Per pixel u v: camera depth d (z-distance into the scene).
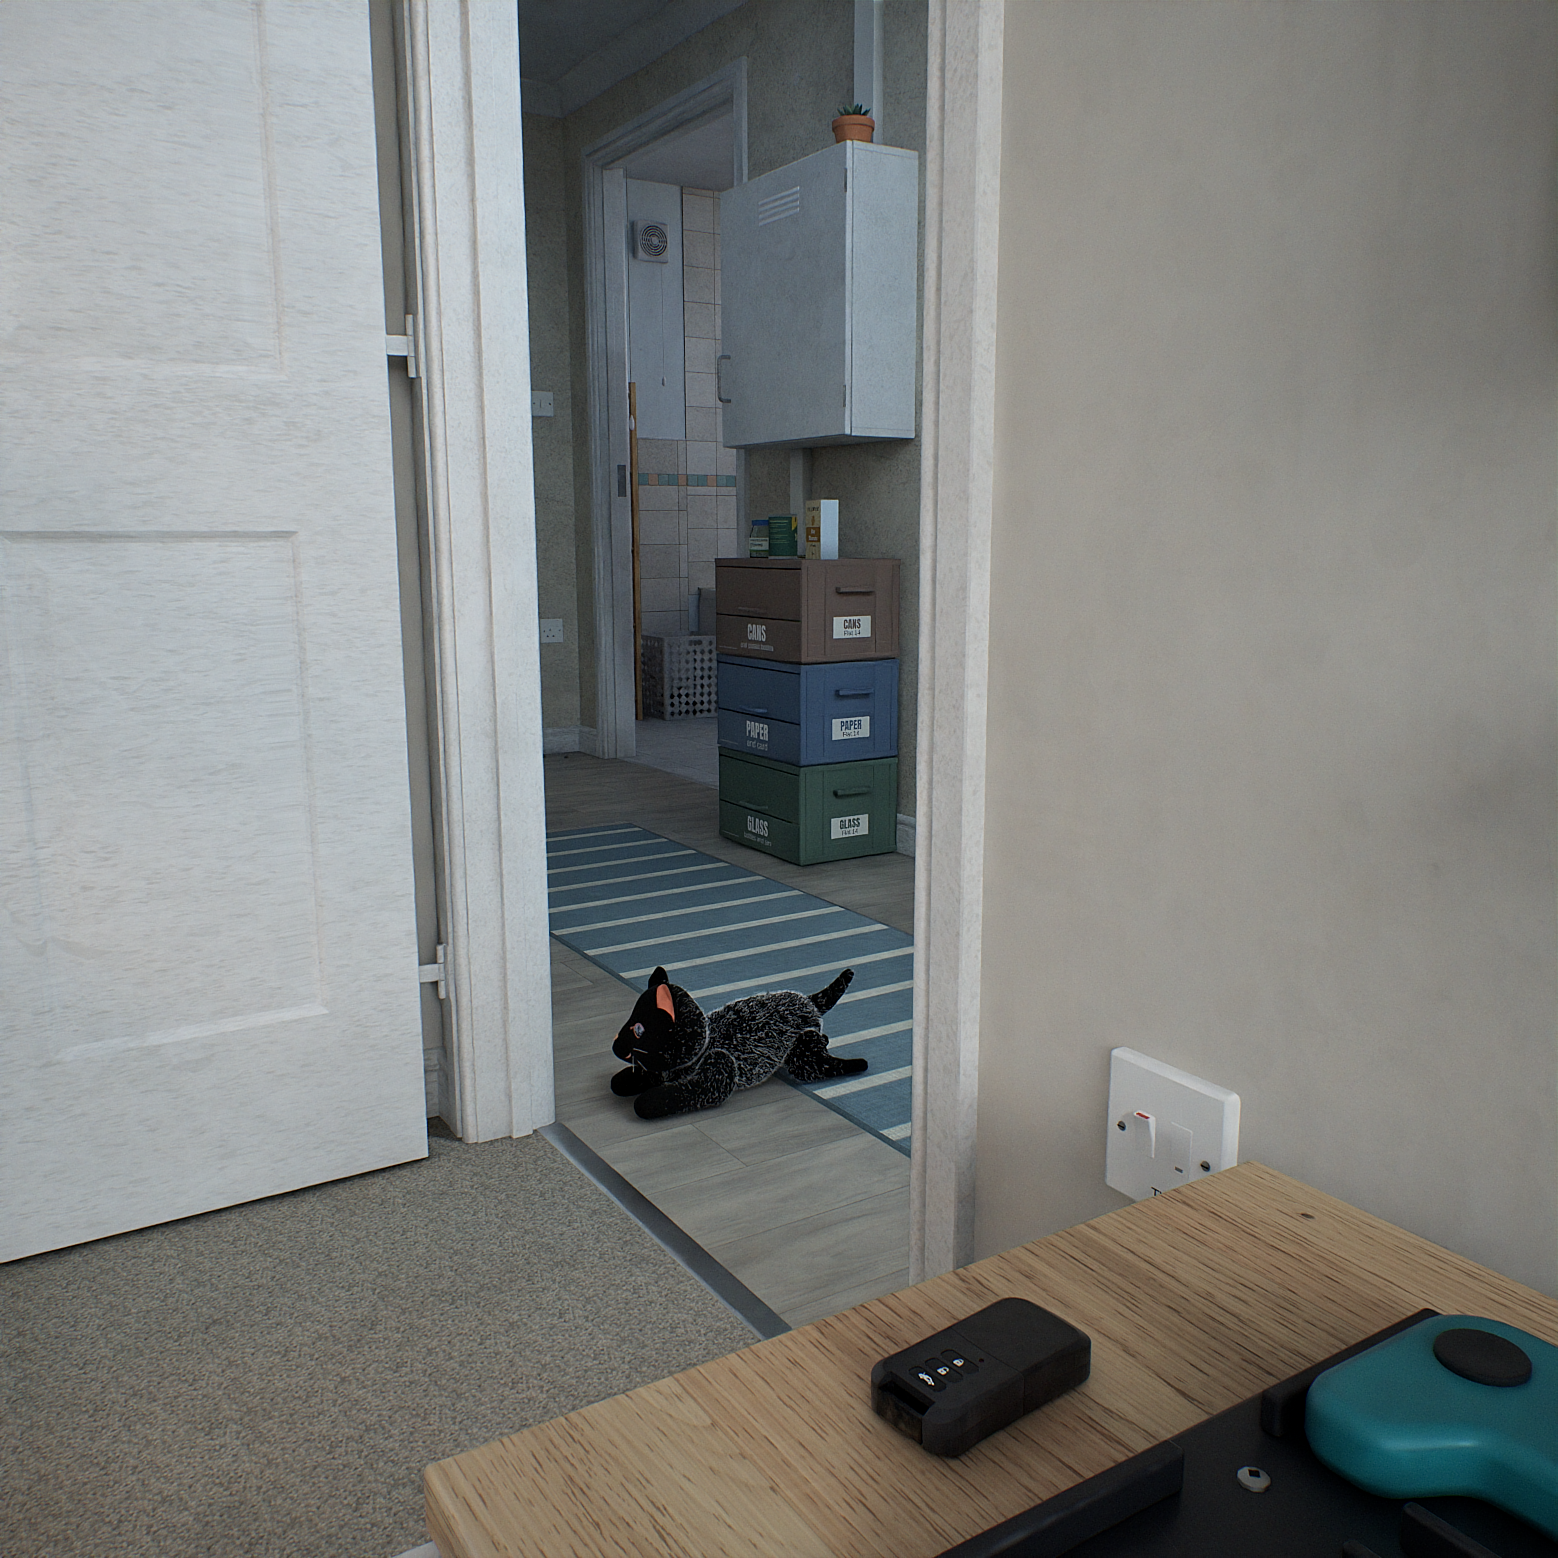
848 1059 2.024
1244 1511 0.400
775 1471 0.435
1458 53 0.569
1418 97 0.585
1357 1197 0.664
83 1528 1.109
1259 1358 0.494
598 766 4.739
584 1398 1.273
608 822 3.817
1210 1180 0.630
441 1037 1.895
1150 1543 0.388
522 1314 1.410
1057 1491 0.426
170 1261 1.516
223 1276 1.485
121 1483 1.162
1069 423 0.776
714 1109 1.911
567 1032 2.208
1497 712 0.581
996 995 0.879
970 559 0.835
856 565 3.249
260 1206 1.639
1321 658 0.651
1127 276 0.730
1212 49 0.671
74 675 1.451
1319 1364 0.448
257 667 1.550
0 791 1.429
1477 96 0.564
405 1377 1.306
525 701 1.750
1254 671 0.685
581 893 3.053
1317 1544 0.387
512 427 1.688
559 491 4.904
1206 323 0.689
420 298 1.636
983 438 0.826
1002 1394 0.451
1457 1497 0.406
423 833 1.838
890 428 3.216
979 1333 0.480
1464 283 0.576
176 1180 1.584
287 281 1.506
